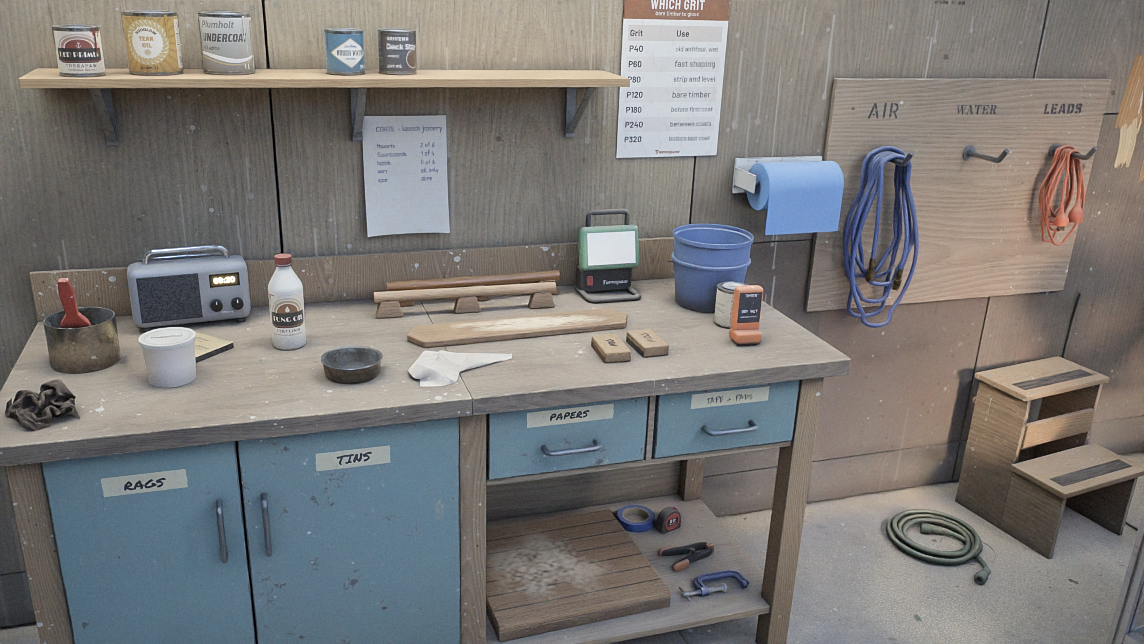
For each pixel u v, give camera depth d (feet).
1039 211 10.106
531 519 9.264
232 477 6.107
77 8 6.778
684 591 8.271
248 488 6.168
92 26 6.476
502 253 8.367
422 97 7.748
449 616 7.018
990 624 8.774
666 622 7.868
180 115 7.232
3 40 6.705
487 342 7.292
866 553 9.790
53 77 6.355
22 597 8.167
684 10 8.166
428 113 7.808
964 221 9.840
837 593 9.135
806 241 9.400
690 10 8.183
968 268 10.075
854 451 10.569
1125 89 9.977
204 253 7.403
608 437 6.952
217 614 6.416
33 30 6.741
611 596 7.913
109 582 6.095
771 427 7.395
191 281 7.195
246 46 6.839
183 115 7.238
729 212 9.014
